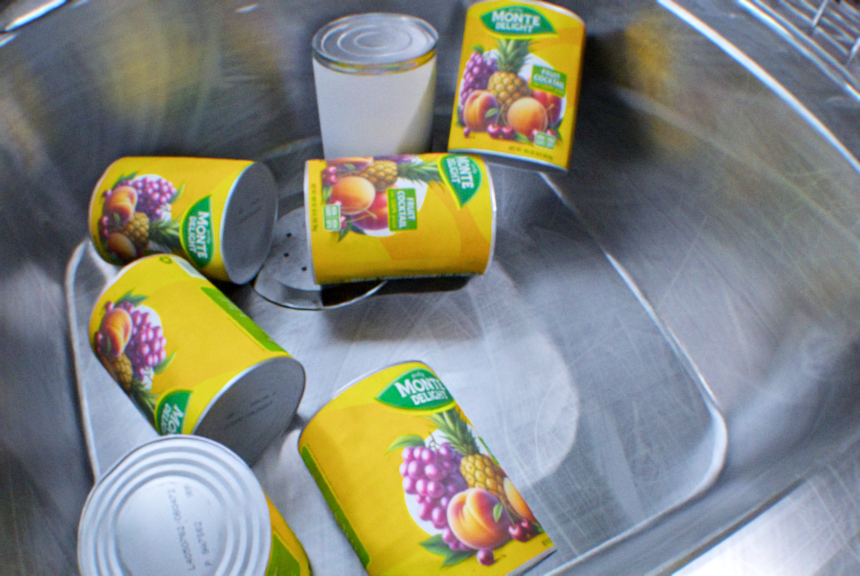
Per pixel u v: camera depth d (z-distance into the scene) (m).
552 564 0.287
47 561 0.216
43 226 0.324
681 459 0.310
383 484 0.227
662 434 0.316
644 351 0.337
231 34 0.298
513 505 0.230
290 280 0.352
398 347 0.334
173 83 0.311
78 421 0.309
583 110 0.326
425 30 0.304
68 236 0.355
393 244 0.298
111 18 0.246
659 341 0.341
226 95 0.340
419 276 0.329
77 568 0.242
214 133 0.364
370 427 0.233
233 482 0.196
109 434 0.311
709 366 0.319
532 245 0.367
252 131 0.377
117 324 0.257
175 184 0.288
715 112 0.231
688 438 0.315
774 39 0.226
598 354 0.335
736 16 0.230
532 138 0.283
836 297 0.210
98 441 0.309
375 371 0.242
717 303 0.293
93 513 0.190
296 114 0.381
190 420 0.240
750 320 0.273
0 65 0.225
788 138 0.197
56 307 0.326
